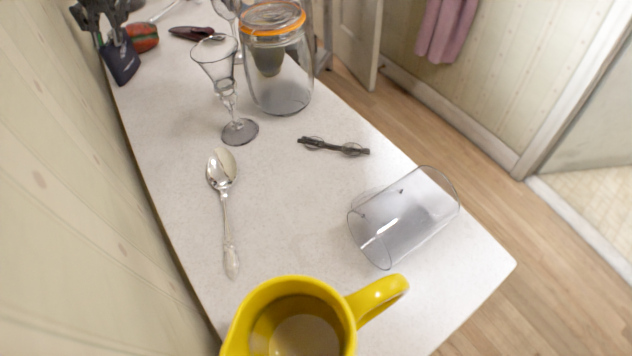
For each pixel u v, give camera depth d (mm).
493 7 1035
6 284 95
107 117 513
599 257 1107
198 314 383
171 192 455
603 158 1286
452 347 990
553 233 1196
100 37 550
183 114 551
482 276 358
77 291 147
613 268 1069
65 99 302
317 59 1699
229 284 373
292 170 465
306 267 382
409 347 320
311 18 1334
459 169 1417
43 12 348
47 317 110
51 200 171
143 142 518
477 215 1277
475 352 970
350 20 1590
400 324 336
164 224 425
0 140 138
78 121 318
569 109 971
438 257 378
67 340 114
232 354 209
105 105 550
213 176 460
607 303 993
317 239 402
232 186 455
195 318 357
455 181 1381
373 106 1676
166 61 659
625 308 966
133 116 560
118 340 158
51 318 112
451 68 1388
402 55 1620
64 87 317
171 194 453
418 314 340
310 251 393
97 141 365
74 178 229
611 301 994
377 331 333
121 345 158
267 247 399
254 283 373
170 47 694
